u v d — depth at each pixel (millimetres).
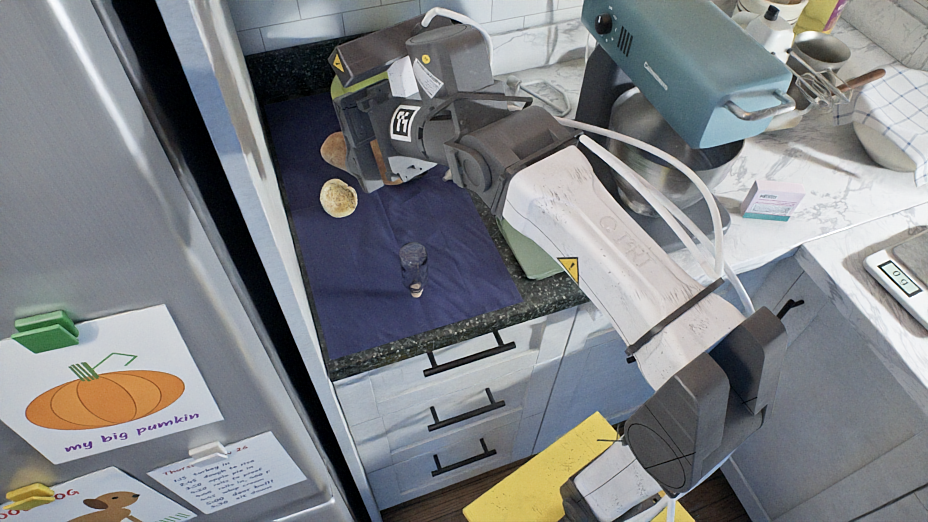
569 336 1081
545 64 1349
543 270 920
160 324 450
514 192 442
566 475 788
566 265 446
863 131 1139
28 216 341
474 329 874
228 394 566
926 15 1326
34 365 434
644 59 868
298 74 1148
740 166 1169
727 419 412
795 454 1275
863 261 1021
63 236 360
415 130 547
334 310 880
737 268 1036
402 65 541
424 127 537
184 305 448
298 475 769
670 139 1076
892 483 1032
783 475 1333
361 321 869
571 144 455
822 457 1197
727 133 824
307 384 1048
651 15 850
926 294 972
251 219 535
